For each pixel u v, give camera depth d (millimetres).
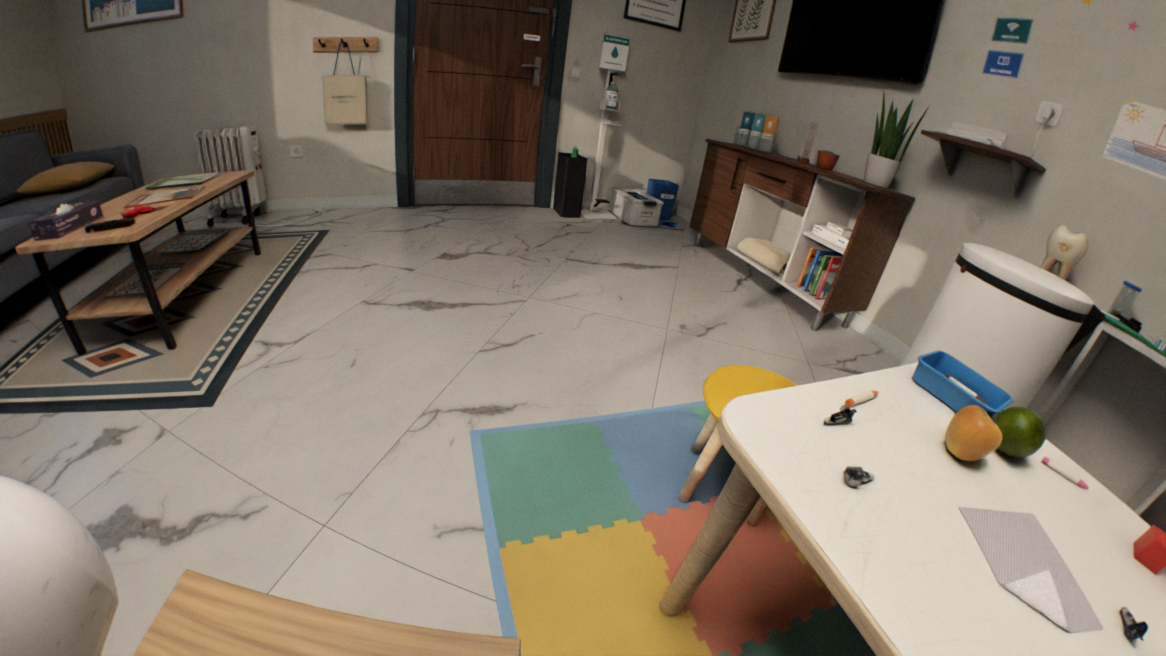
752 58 2407
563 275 2016
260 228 2178
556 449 1029
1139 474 750
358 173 2579
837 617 681
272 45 1966
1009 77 1068
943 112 1355
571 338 1516
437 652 354
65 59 1434
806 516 339
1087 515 330
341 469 873
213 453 821
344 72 2211
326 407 1036
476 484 907
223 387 1017
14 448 621
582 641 628
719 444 830
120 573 516
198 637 296
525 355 1385
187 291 1434
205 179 1416
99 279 1420
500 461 970
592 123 2903
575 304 1759
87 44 1462
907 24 1358
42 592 73
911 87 1467
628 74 2775
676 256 2498
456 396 1160
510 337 1471
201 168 1983
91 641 86
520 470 955
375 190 2679
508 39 2421
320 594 619
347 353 1258
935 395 534
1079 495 360
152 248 1784
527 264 2086
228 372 1072
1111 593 236
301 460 869
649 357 1469
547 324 1583
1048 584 240
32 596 68
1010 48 1033
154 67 1732
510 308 1658
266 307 1415
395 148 2562
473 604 666
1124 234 807
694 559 578
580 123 2878
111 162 1570
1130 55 666
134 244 903
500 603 674
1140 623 187
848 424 462
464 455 977
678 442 1102
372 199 2694
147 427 827
